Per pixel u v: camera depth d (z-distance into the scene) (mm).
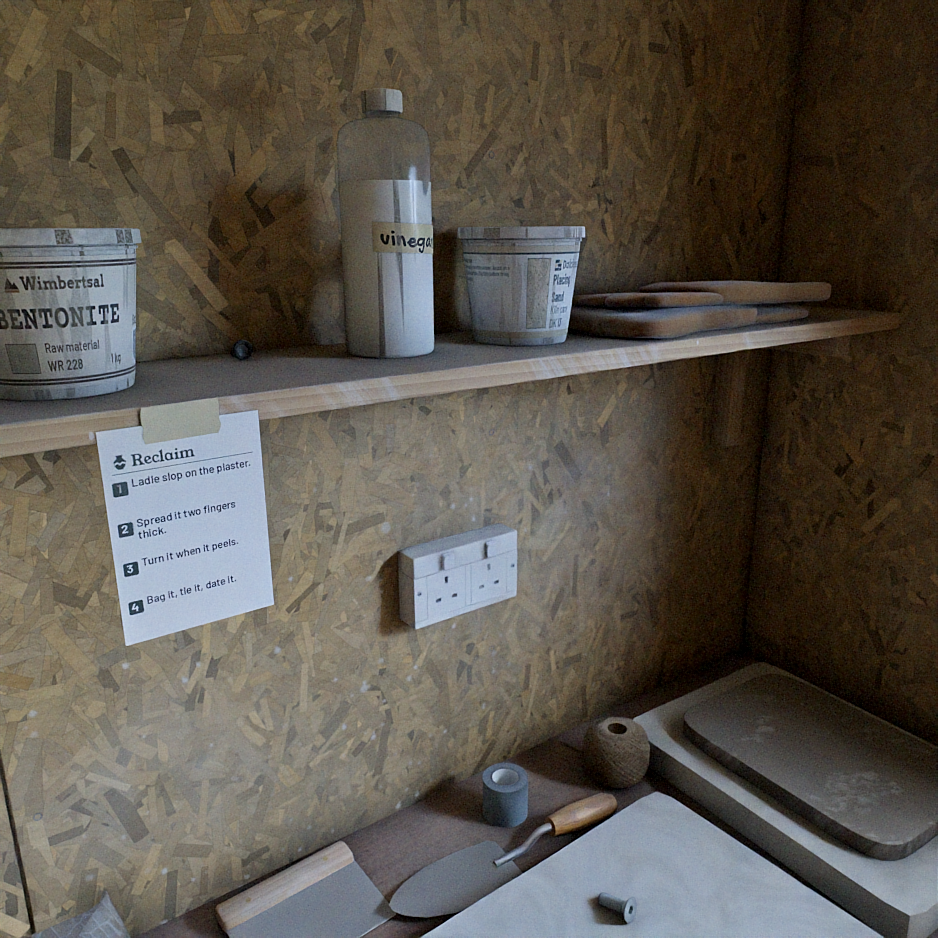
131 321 566
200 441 540
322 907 843
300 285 768
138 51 645
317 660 874
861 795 922
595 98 927
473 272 766
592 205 961
